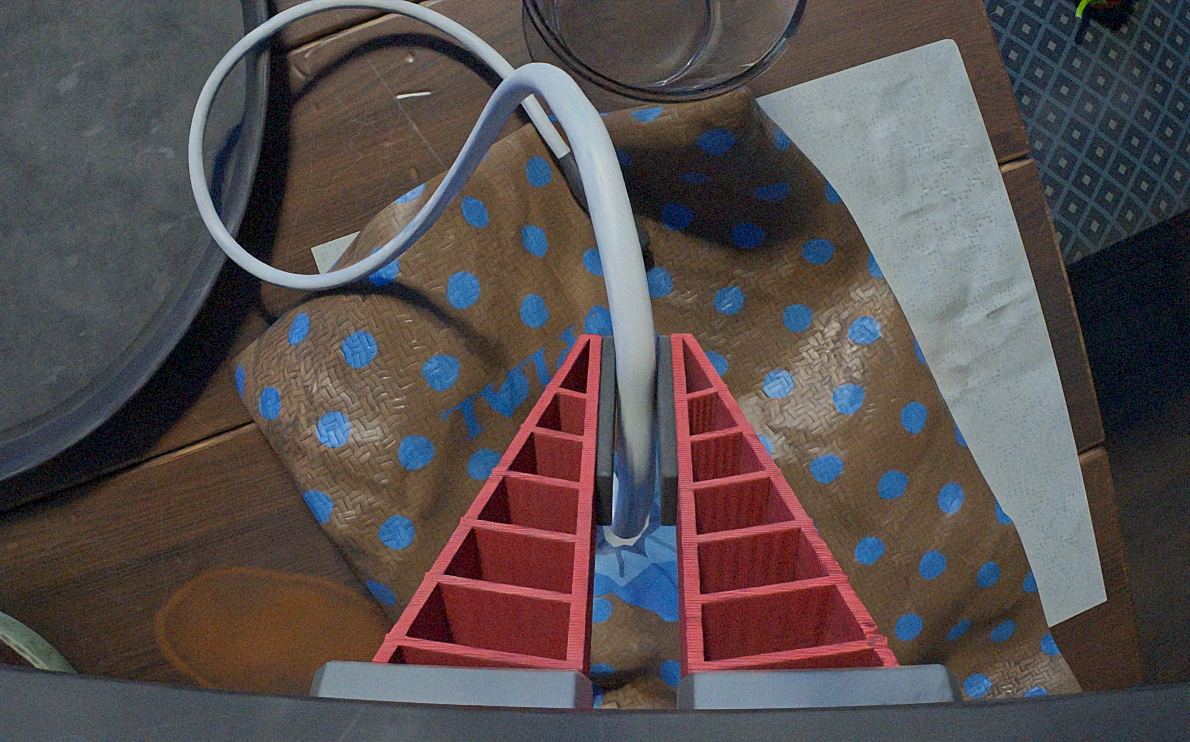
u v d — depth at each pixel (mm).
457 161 255
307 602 417
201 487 407
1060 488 429
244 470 407
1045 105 660
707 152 350
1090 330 1200
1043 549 433
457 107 391
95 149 380
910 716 66
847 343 402
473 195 354
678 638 381
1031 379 420
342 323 344
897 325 398
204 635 416
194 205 386
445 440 350
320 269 396
